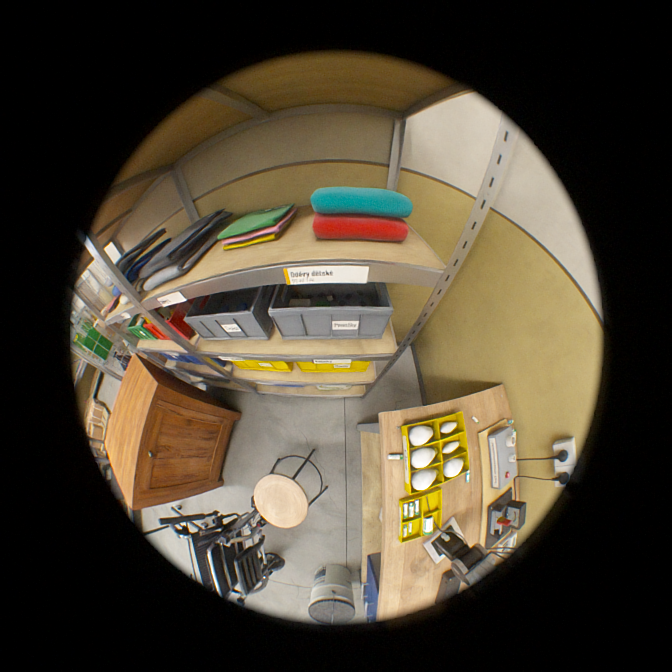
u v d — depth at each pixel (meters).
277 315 0.443
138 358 0.445
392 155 0.311
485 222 0.430
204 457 0.653
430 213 0.490
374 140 0.276
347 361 0.553
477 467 0.276
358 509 0.764
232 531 0.308
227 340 0.572
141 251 0.215
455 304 0.817
